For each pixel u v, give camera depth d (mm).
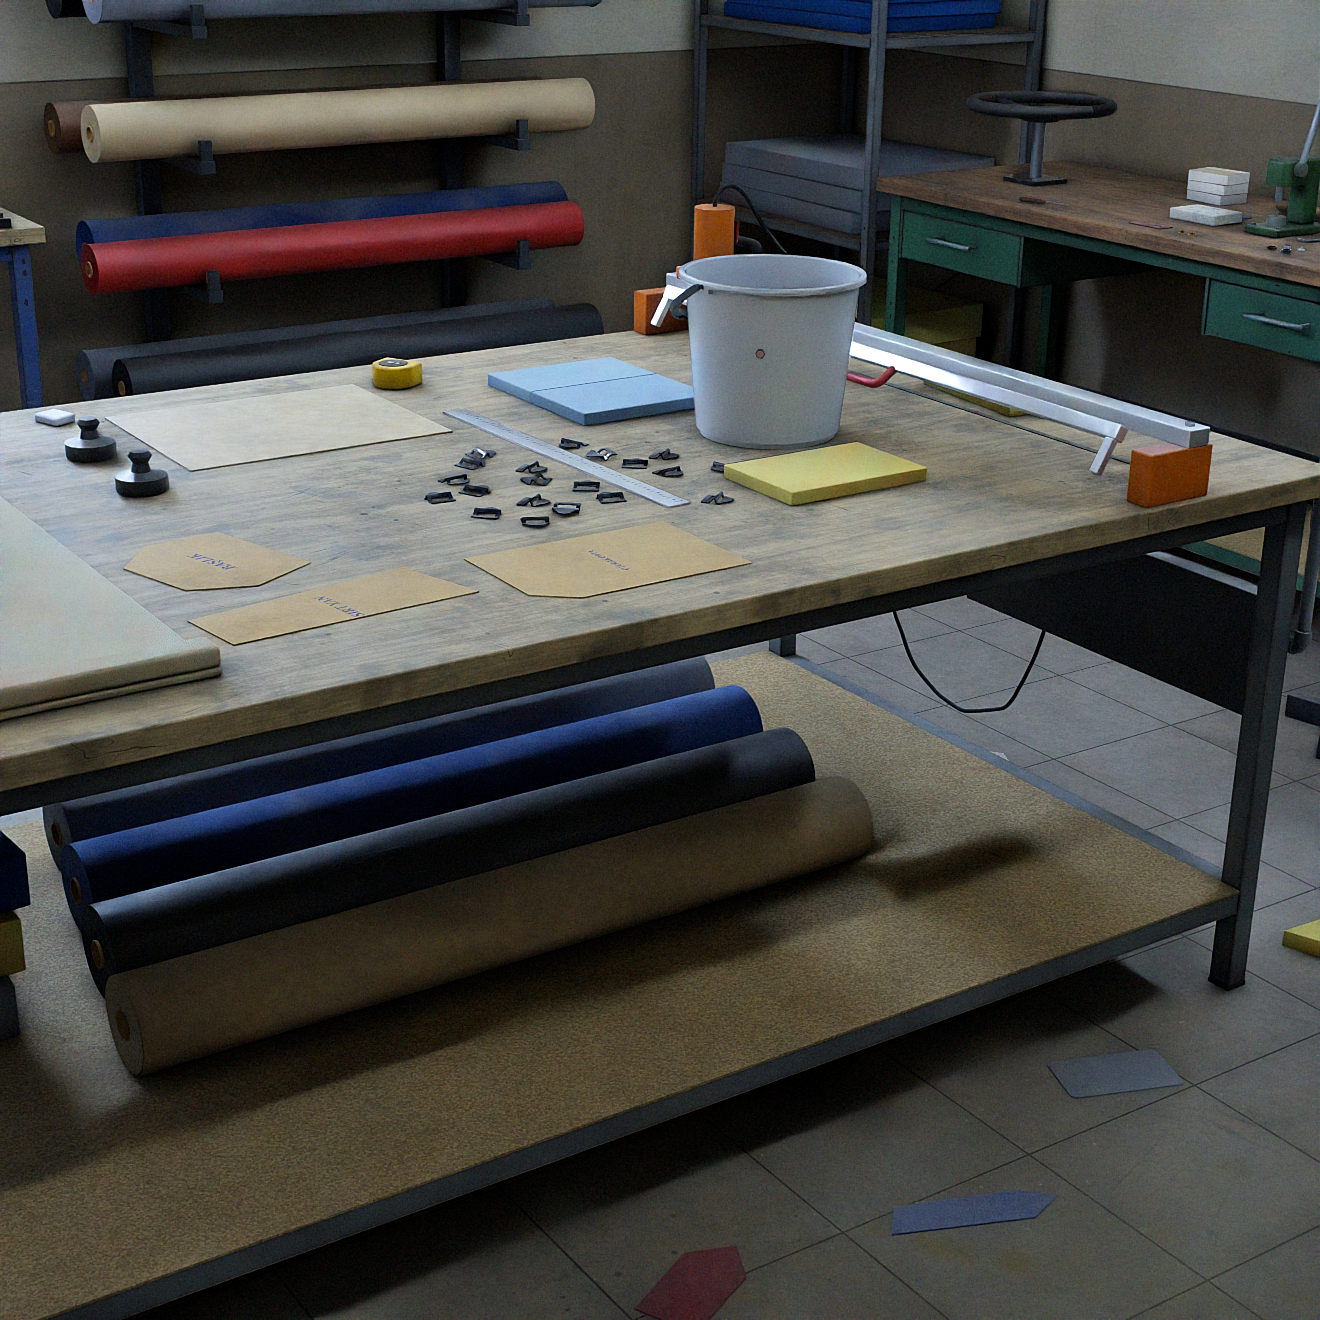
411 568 2633
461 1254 2750
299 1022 2871
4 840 2904
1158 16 5682
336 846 3130
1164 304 5860
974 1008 3072
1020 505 2919
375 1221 2570
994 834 3520
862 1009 2989
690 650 2566
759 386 3121
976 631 4935
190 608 2487
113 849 3121
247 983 2811
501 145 5779
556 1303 2662
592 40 6234
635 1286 2695
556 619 2471
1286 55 5362
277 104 5364
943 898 3305
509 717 3661
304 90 5623
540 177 6280
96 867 3093
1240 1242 2798
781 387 3120
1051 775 4183
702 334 3141
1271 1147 3003
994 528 2821
